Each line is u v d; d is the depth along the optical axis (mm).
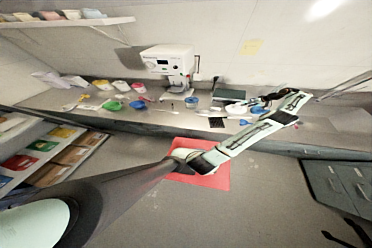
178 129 734
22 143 952
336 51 484
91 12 375
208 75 754
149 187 119
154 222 883
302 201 944
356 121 684
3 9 545
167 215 911
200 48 574
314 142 523
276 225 847
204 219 886
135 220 896
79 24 397
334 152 640
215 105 727
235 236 814
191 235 825
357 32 412
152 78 889
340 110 740
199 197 990
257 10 398
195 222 875
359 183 687
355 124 684
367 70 543
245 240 798
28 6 513
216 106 720
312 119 844
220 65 657
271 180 1066
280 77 671
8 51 754
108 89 939
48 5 495
